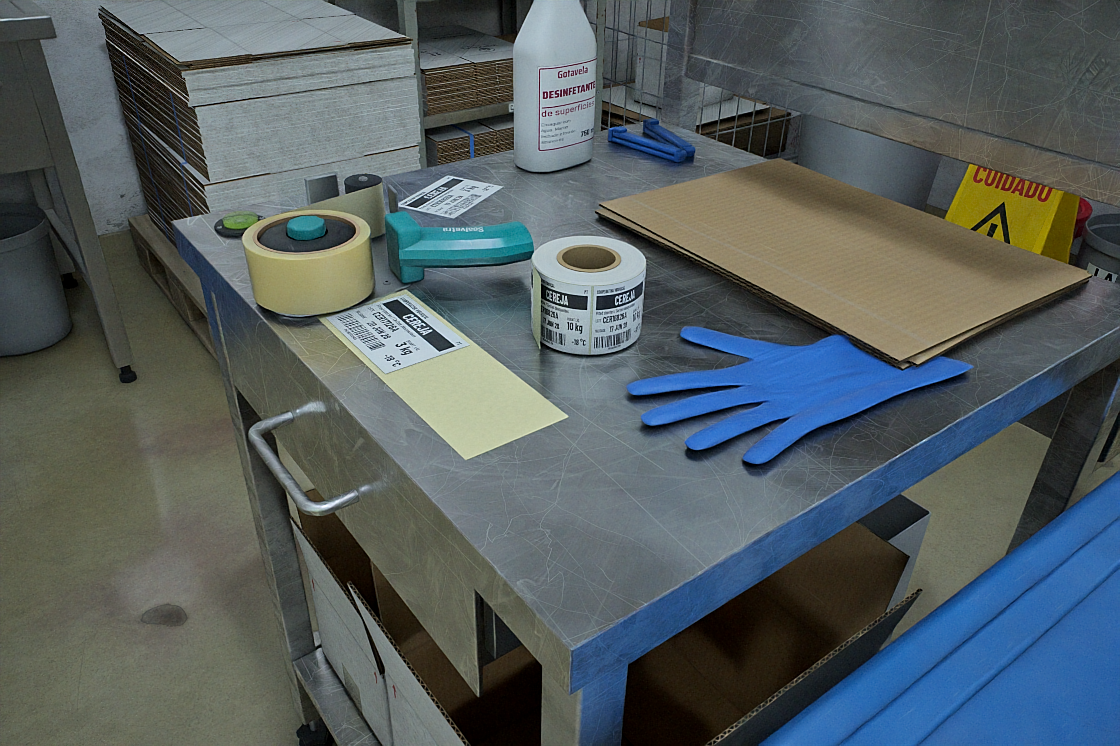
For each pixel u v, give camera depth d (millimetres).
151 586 1510
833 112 944
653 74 2883
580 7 923
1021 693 572
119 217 2509
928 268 761
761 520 496
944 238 817
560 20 905
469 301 713
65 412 1937
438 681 937
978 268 763
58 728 1278
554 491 514
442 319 686
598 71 2653
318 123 1943
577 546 475
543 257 646
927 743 539
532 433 562
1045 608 628
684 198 892
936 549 1625
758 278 736
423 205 885
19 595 1489
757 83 1014
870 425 577
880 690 571
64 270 2400
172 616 1455
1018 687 576
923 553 1616
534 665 1038
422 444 550
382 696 957
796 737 540
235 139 1848
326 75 1905
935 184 2794
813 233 822
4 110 1664
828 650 914
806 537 522
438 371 621
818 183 937
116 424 1903
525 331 673
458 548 495
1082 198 2393
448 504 502
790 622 949
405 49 1987
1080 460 839
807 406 591
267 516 1012
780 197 901
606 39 3264
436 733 764
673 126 1132
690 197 895
